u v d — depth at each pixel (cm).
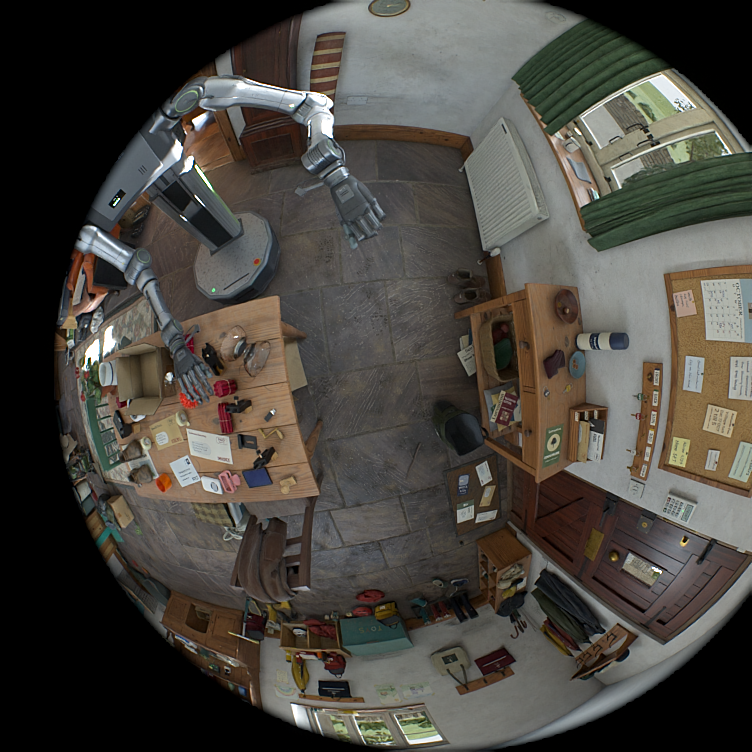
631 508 79.6
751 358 25.2
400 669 96.3
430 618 174.8
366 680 73.2
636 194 48.5
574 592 104.2
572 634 80.5
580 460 98.2
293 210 117.7
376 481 153.5
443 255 158.0
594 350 98.7
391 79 65.3
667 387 63.5
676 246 46.8
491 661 99.0
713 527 30.1
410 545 166.7
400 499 161.0
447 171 152.7
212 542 101.1
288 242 120.2
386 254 144.4
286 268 122.3
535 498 160.4
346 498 146.5
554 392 97.5
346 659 99.8
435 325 160.2
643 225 52.7
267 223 93.6
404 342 153.8
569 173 78.5
